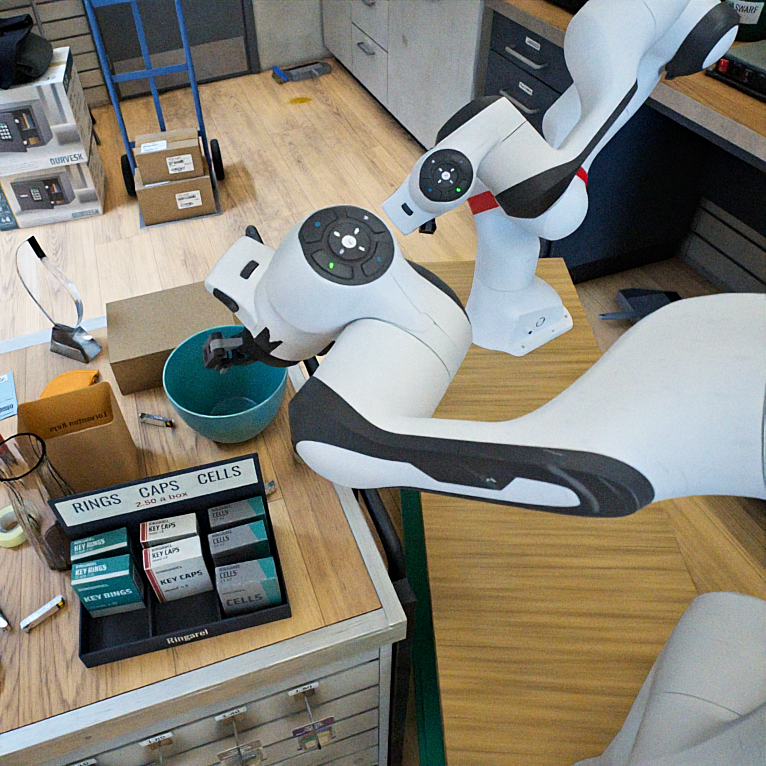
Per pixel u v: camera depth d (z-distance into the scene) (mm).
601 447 356
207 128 3626
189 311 1112
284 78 3851
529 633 915
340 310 494
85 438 861
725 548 1616
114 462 906
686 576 949
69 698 752
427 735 1262
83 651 766
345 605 797
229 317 1090
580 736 819
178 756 962
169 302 1135
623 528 1013
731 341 332
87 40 3749
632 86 900
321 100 3737
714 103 1443
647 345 363
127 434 955
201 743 953
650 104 1641
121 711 736
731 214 2099
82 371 1133
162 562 765
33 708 748
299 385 1068
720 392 327
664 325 364
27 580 865
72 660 783
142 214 2904
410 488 467
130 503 789
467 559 1002
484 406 1214
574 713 838
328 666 897
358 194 2971
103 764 904
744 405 320
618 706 839
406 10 2843
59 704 748
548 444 375
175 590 806
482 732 834
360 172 3110
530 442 382
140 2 3699
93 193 2994
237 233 2843
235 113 3730
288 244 494
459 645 913
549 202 876
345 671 927
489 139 863
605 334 2182
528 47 2030
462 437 411
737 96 1456
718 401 327
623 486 353
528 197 872
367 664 932
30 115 2682
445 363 505
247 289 602
